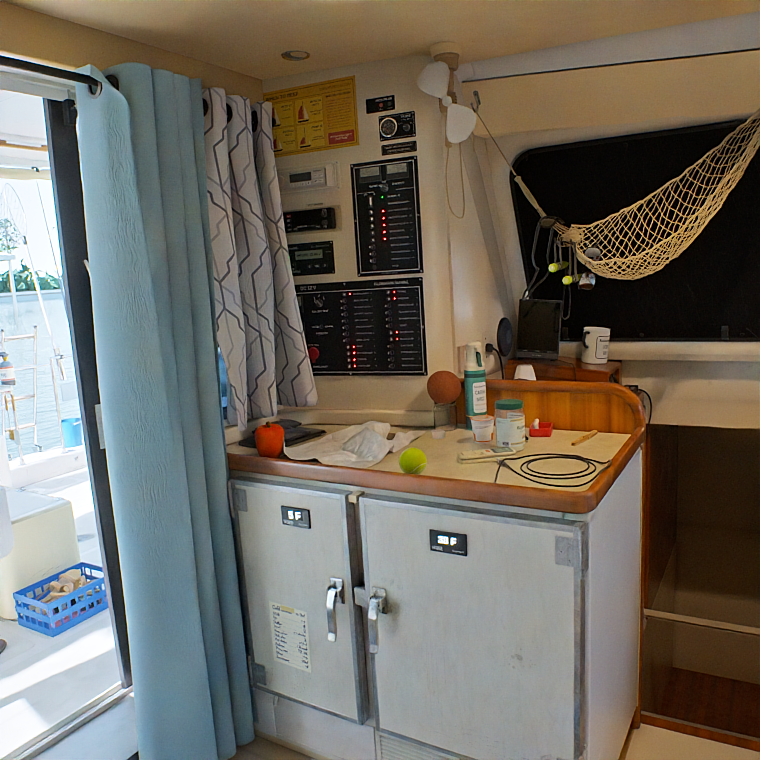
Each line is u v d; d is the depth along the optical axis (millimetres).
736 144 1991
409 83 1916
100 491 1846
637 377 2547
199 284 1664
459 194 2087
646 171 2156
